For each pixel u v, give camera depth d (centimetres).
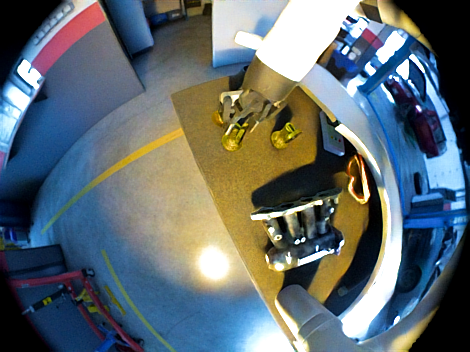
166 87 129.9
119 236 100.3
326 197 27.2
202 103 36.7
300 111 38.3
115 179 109.2
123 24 70.7
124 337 57.7
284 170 34.3
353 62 119.3
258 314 93.9
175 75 134.1
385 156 21.5
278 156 34.9
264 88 15.5
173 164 114.6
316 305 18.0
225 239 106.5
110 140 115.7
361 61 108.8
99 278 88.0
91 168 109.1
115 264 94.4
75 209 99.2
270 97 16.6
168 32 163.6
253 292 98.7
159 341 77.8
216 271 101.3
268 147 35.2
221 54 120.0
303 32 7.2
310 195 33.6
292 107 38.3
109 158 112.3
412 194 133.3
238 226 31.4
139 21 81.8
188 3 141.9
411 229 95.9
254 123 27.5
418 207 101.5
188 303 93.6
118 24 65.1
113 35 43.0
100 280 87.6
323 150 36.3
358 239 32.0
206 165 33.5
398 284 77.2
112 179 109.0
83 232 95.9
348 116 22.3
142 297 90.4
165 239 103.6
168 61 140.1
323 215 27.6
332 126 35.9
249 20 78.6
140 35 108.2
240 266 103.0
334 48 122.7
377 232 32.7
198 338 84.2
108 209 103.8
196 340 83.2
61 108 60.5
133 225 103.4
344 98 24.1
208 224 107.9
